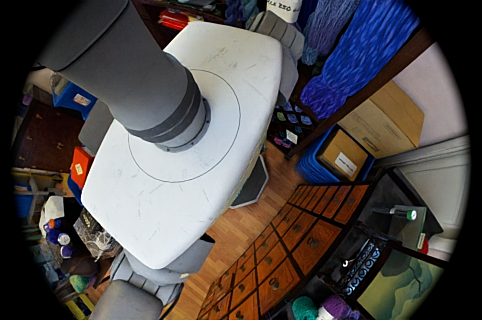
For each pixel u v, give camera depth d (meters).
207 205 0.126
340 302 0.313
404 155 0.809
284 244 0.802
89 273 0.703
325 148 0.878
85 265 0.703
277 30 0.199
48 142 1.073
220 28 0.159
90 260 0.763
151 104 0.070
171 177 0.131
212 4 0.541
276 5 0.324
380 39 0.214
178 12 0.768
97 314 0.098
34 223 1.235
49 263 1.110
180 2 0.551
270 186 1.465
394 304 0.165
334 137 0.860
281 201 1.436
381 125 0.601
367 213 0.406
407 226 0.319
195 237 0.127
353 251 0.390
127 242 0.124
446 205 0.380
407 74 0.477
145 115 0.074
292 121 0.883
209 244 0.191
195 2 0.534
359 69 0.315
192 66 0.150
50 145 1.111
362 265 0.321
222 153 0.132
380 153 0.742
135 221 0.126
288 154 1.369
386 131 0.599
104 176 0.136
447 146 0.459
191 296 1.316
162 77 0.065
